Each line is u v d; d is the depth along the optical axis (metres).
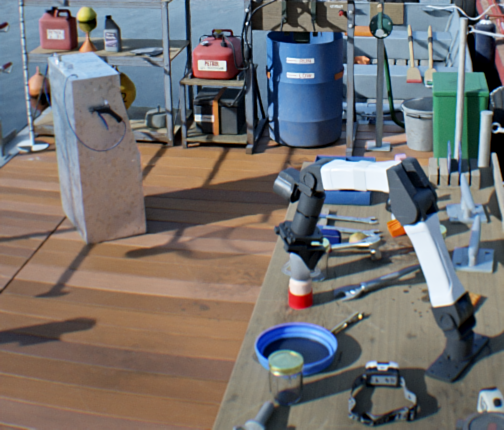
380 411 1.654
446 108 4.677
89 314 3.450
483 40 8.175
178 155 5.272
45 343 3.209
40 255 3.947
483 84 4.759
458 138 4.636
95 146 4.016
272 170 5.041
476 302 2.059
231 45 5.182
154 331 3.348
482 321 1.983
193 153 5.307
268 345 1.901
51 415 2.753
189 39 5.839
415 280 2.197
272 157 5.244
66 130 4.106
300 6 5.156
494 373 1.766
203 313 3.491
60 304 3.517
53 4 5.319
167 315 3.469
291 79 5.271
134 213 4.177
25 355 3.118
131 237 4.176
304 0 5.175
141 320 3.423
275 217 4.421
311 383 1.758
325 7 5.139
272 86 5.378
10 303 3.496
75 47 5.620
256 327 1.984
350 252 2.361
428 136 5.266
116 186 4.105
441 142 4.730
